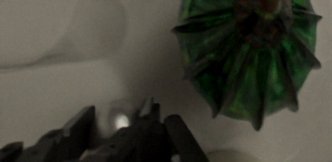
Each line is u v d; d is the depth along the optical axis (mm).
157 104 182
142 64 209
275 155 192
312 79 204
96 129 161
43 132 199
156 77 206
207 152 193
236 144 194
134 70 208
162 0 221
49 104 203
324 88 202
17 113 202
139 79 206
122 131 121
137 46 212
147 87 204
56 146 126
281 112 198
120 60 210
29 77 208
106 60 210
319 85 203
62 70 209
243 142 194
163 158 137
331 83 203
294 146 193
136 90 204
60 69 209
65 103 203
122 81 206
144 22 217
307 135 195
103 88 205
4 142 198
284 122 197
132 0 221
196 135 196
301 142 194
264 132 195
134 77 206
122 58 210
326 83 203
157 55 210
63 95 204
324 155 192
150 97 185
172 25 216
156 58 209
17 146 133
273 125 196
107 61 210
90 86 205
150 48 211
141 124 139
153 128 143
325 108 199
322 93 201
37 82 207
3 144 198
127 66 208
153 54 210
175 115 143
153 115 150
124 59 210
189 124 197
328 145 193
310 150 192
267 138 194
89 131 167
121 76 207
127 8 220
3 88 207
